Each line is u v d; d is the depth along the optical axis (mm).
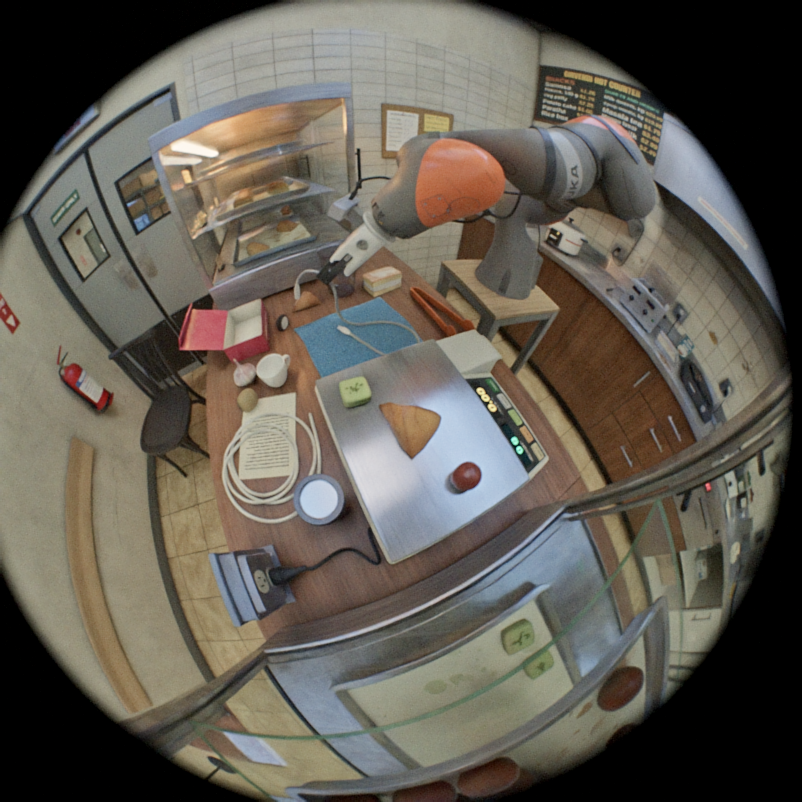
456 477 271
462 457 308
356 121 660
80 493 463
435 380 370
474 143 195
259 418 464
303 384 505
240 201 468
